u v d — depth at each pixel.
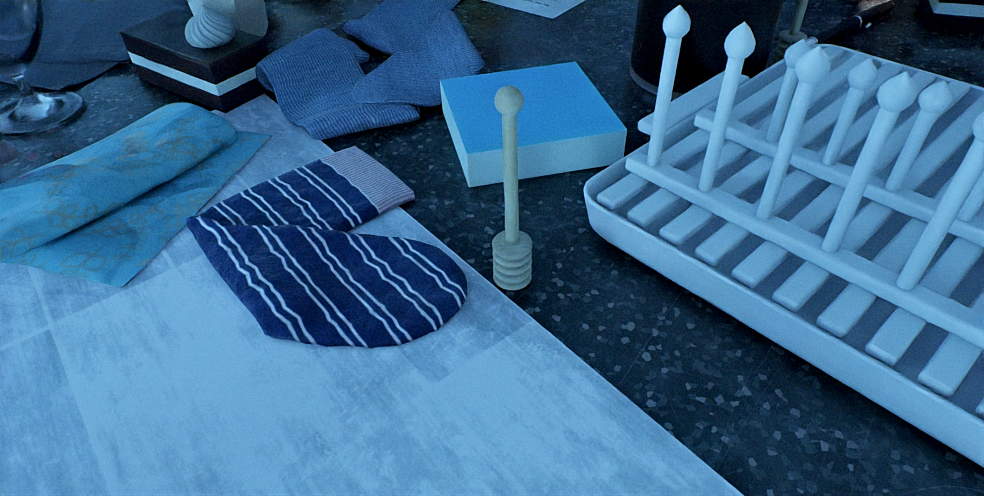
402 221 0.373
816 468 0.247
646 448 0.255
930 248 0.247
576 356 0.292
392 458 0.257
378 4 0.642
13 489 0.254
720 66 0.443
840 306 0.268
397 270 0.333
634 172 0.345
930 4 0.545
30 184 0.386
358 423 0.270
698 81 0.452
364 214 0.371
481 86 0.444
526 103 0.423
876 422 0.261
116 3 0.618
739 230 0.307
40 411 0.282
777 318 0.274
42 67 0.548
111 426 0.274
